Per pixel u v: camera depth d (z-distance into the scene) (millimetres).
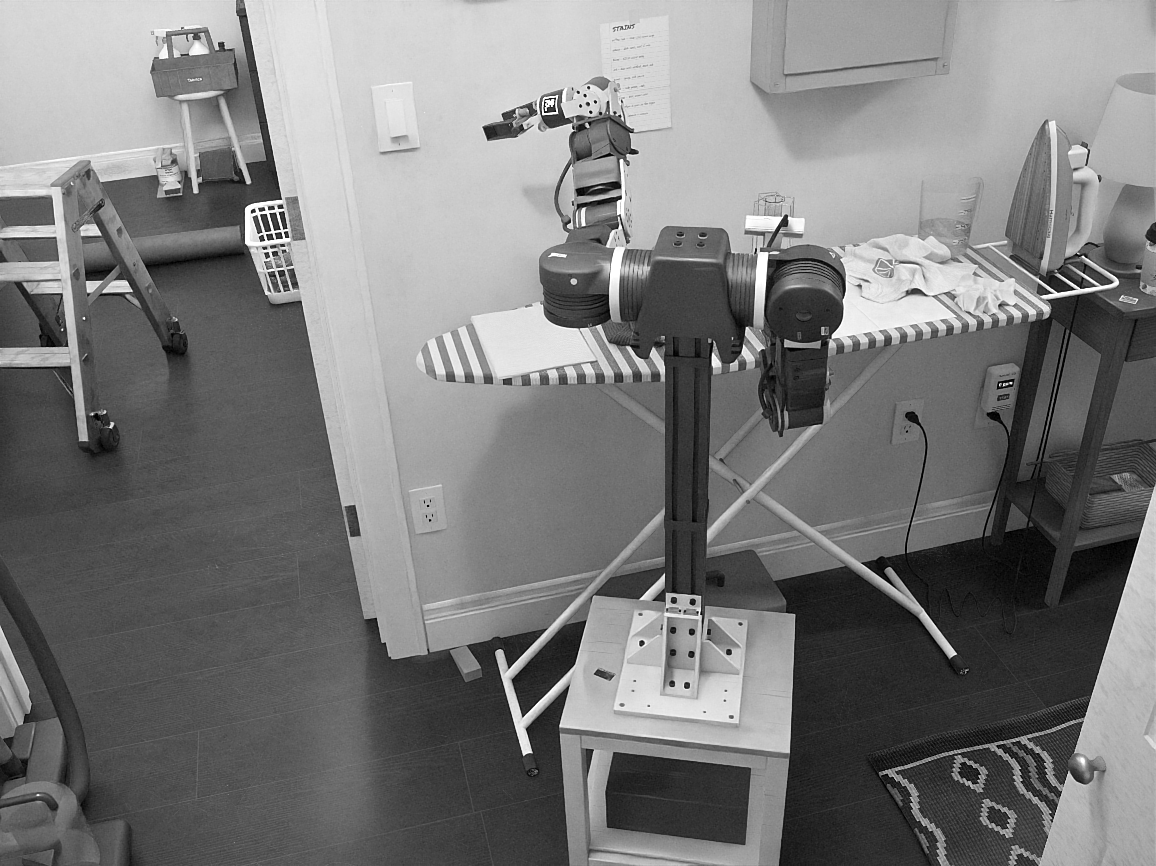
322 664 2584
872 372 2099
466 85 1949
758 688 1831
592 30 1953
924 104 2189
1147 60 2261
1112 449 2681
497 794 2253
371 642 2639
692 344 1523
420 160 1999
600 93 1734
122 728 2441
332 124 1913
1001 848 2085
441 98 1950
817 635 2594
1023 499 2701
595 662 1897
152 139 5385
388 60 1894
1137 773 1055
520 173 2059
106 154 5360
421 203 2042
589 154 1739
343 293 2082
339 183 1970
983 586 2708
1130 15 2197
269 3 1799
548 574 2586
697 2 1972
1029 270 2140
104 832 2126
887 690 2441
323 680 2541
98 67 5155
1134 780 1062
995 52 2167
